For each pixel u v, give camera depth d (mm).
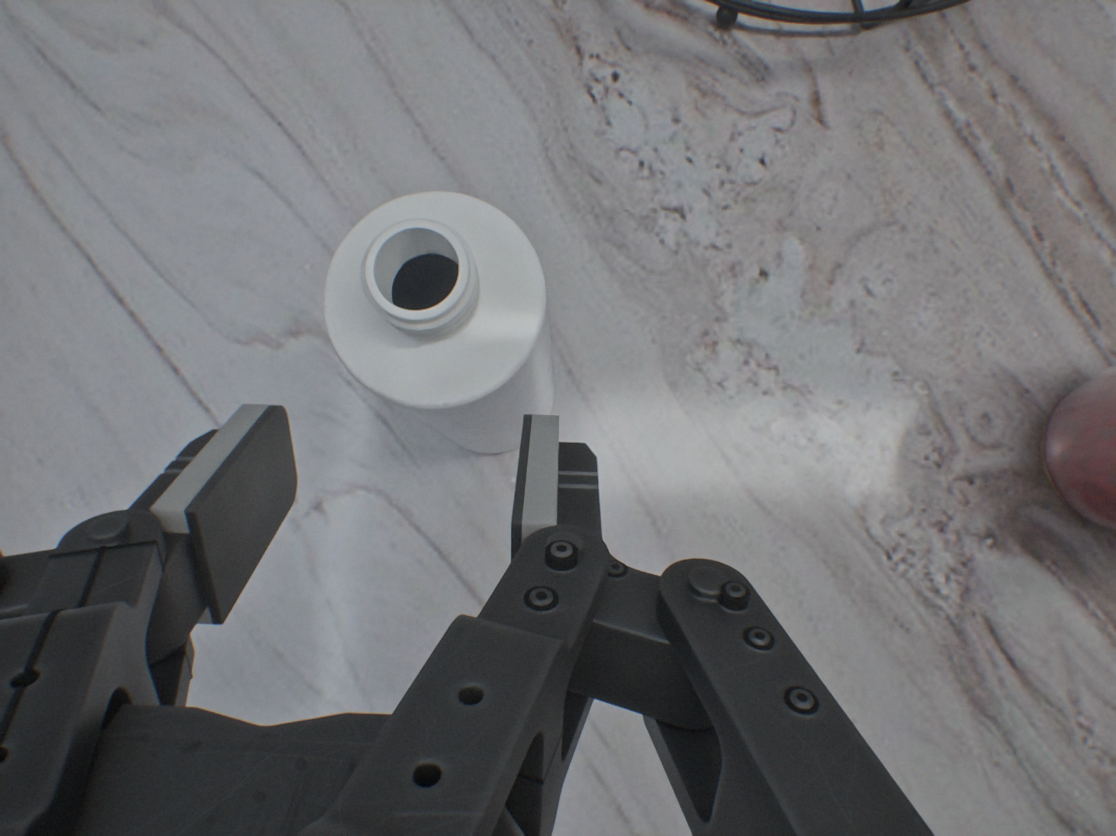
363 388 309
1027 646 293
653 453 304
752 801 72
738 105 323
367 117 324
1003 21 326
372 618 297
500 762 63
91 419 309
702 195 318
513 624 85
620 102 323
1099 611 294
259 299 314
